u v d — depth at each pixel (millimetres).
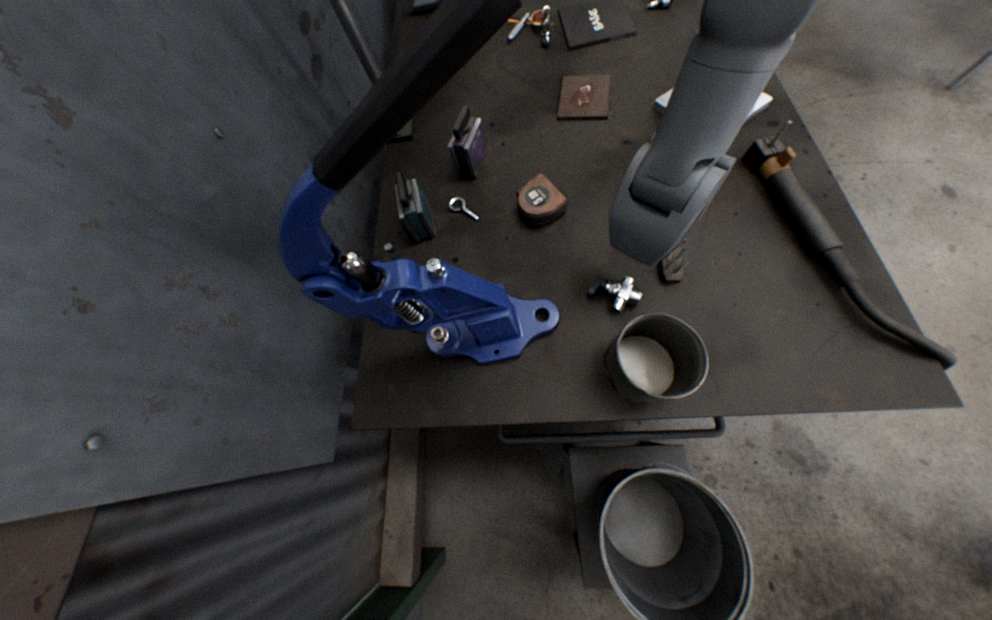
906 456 1016
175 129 348
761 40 209
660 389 422
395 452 972
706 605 595
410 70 126
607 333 464
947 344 1108
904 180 1347
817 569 953
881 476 1007
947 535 935
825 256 436
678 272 464
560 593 1028
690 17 683
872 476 1011
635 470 704
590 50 695
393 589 842
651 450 868
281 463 447
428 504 1183
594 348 459
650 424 1163
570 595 1022
